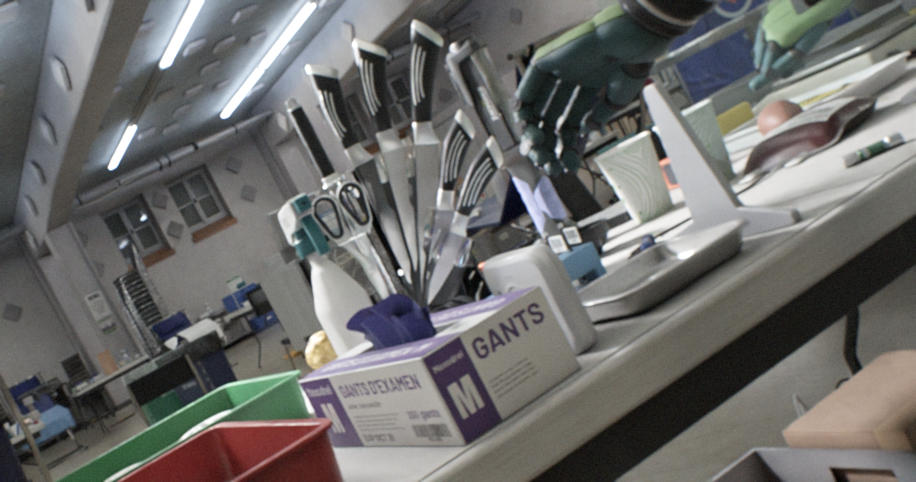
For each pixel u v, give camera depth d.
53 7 8.463
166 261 18.236
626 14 0.643
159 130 16.005
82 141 10.847
